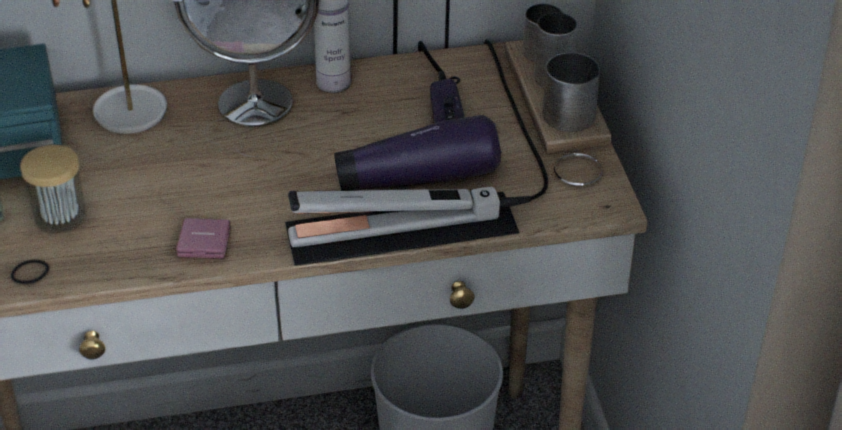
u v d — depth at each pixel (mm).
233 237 2045
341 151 2100
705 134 1976
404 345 2626
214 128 2219
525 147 2185
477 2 2362
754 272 1864
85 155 2174
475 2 2361
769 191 1782
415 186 2122
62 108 2255
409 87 2291
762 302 1850
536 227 2058
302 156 2171
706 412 2117
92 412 2768
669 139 2126
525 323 2709
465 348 2633
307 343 2778
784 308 1274
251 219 2071
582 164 2157
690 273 2110
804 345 1298
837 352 1308
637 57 2225
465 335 2616
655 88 2159
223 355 2757
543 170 2138
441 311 2120
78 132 2213
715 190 1966
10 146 2102
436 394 2719
